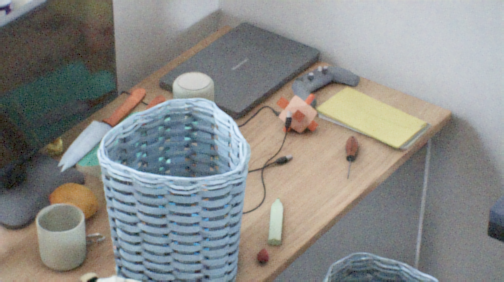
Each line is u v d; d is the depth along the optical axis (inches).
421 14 120.47
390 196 129.71
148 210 96.58
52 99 108.49
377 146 117.22
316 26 128.55
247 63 126.09
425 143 123.94
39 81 106.34
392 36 123.63
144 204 96.56
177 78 118.54
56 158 115.36
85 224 108.23
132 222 98.80
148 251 105.08
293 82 125.25
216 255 98.75
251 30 130.90
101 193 111.51
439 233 131.67
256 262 104.69
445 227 130.83
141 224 97.94
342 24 126.51
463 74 120.83
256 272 103.75
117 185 96.47
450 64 121.17
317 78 123.60
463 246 130.59
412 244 130.97
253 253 105.56
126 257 100.62
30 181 111.87
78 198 106.92
